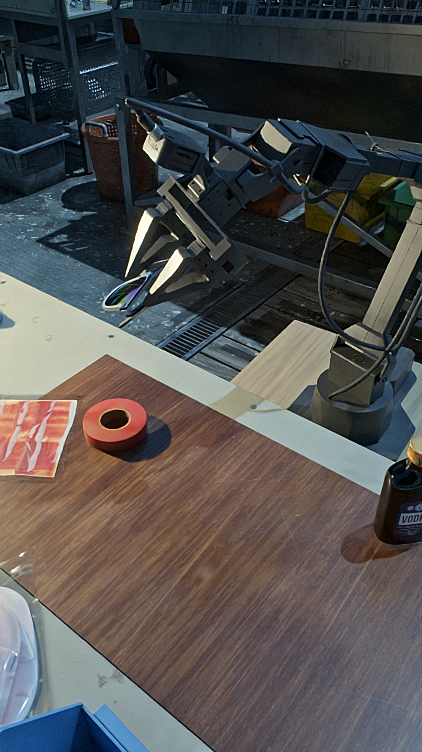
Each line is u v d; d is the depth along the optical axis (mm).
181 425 861
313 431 852
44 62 3803
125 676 597
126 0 3620
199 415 876
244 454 817
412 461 633
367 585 666
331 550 700
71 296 2763
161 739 553
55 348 1008
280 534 718
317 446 830
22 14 3525
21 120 4110
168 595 660
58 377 951
